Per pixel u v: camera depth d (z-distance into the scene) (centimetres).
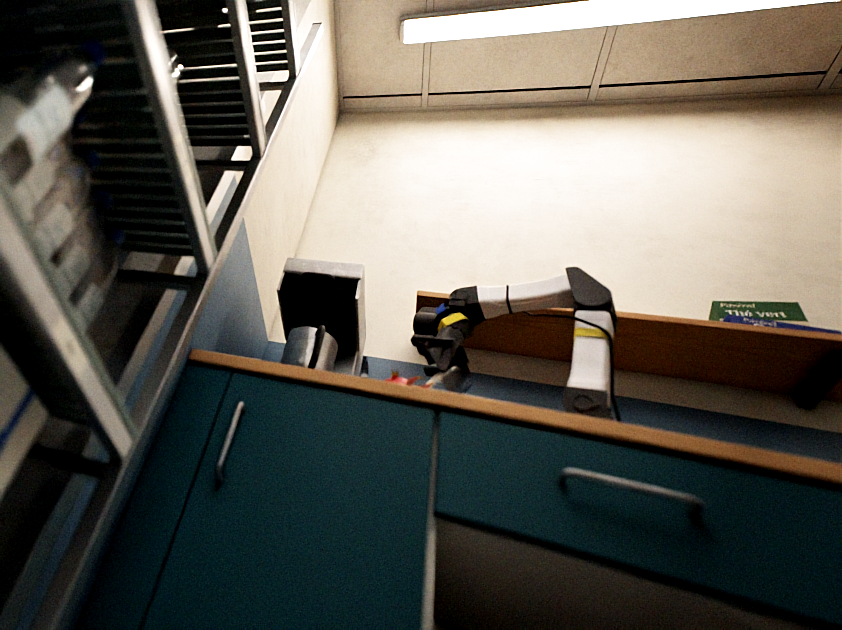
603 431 86.3
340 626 77.1
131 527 95.0
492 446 89.4
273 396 106.7
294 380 108.2
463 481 86.7
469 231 189.7
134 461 78.2
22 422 62.1
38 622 64.1
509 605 95.6
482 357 154.1
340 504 88.9
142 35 72.1
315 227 211.4
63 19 79.6
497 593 94.3
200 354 117.9
